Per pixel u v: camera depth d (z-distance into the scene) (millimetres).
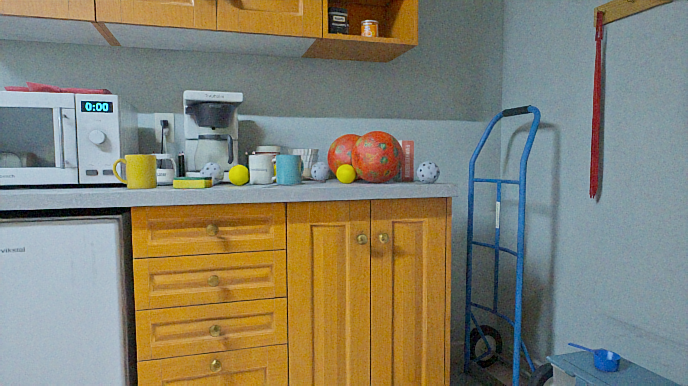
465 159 2135
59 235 1146
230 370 1307
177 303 1252
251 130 1844
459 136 2117
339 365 1405
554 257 1859
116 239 1187
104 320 1190
